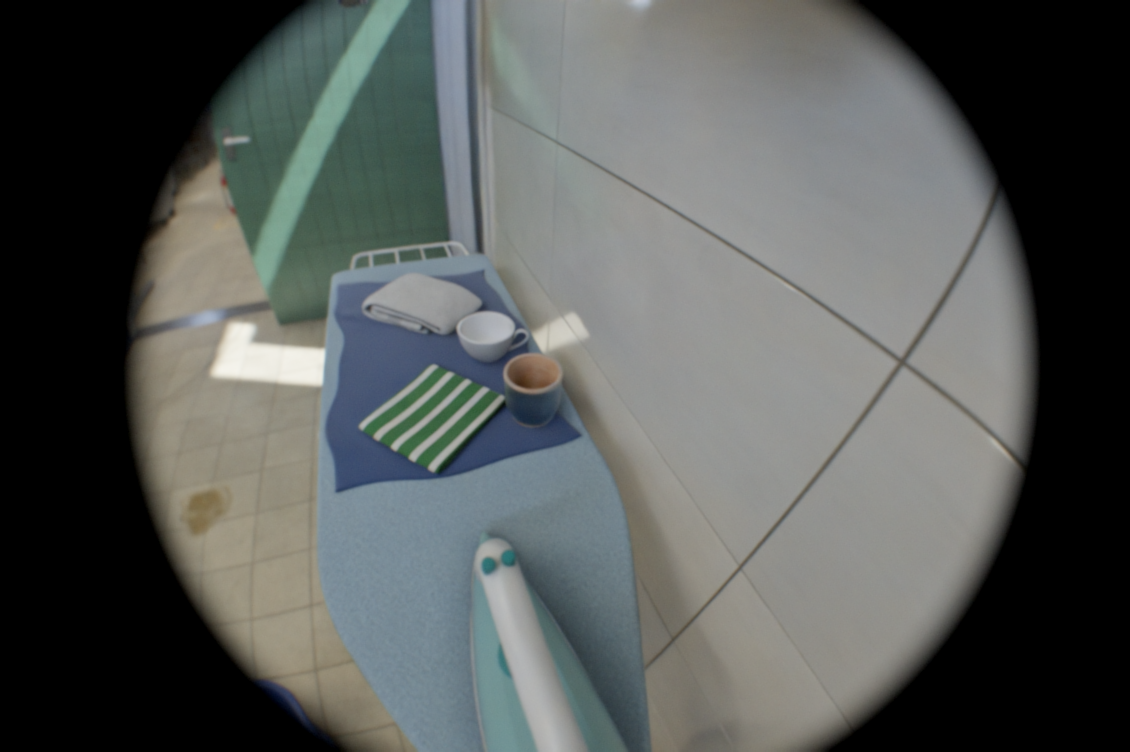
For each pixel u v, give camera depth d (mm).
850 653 297
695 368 431
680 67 349
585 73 507
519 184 863
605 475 537
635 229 482
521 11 654
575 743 214
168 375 1732
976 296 185
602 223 555
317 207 1830
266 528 1251
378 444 540
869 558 274
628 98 434
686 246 403
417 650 357
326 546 423
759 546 392
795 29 238
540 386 627
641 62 398
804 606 342
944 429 213
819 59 230
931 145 186
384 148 1792
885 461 253
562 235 697
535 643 258
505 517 478
